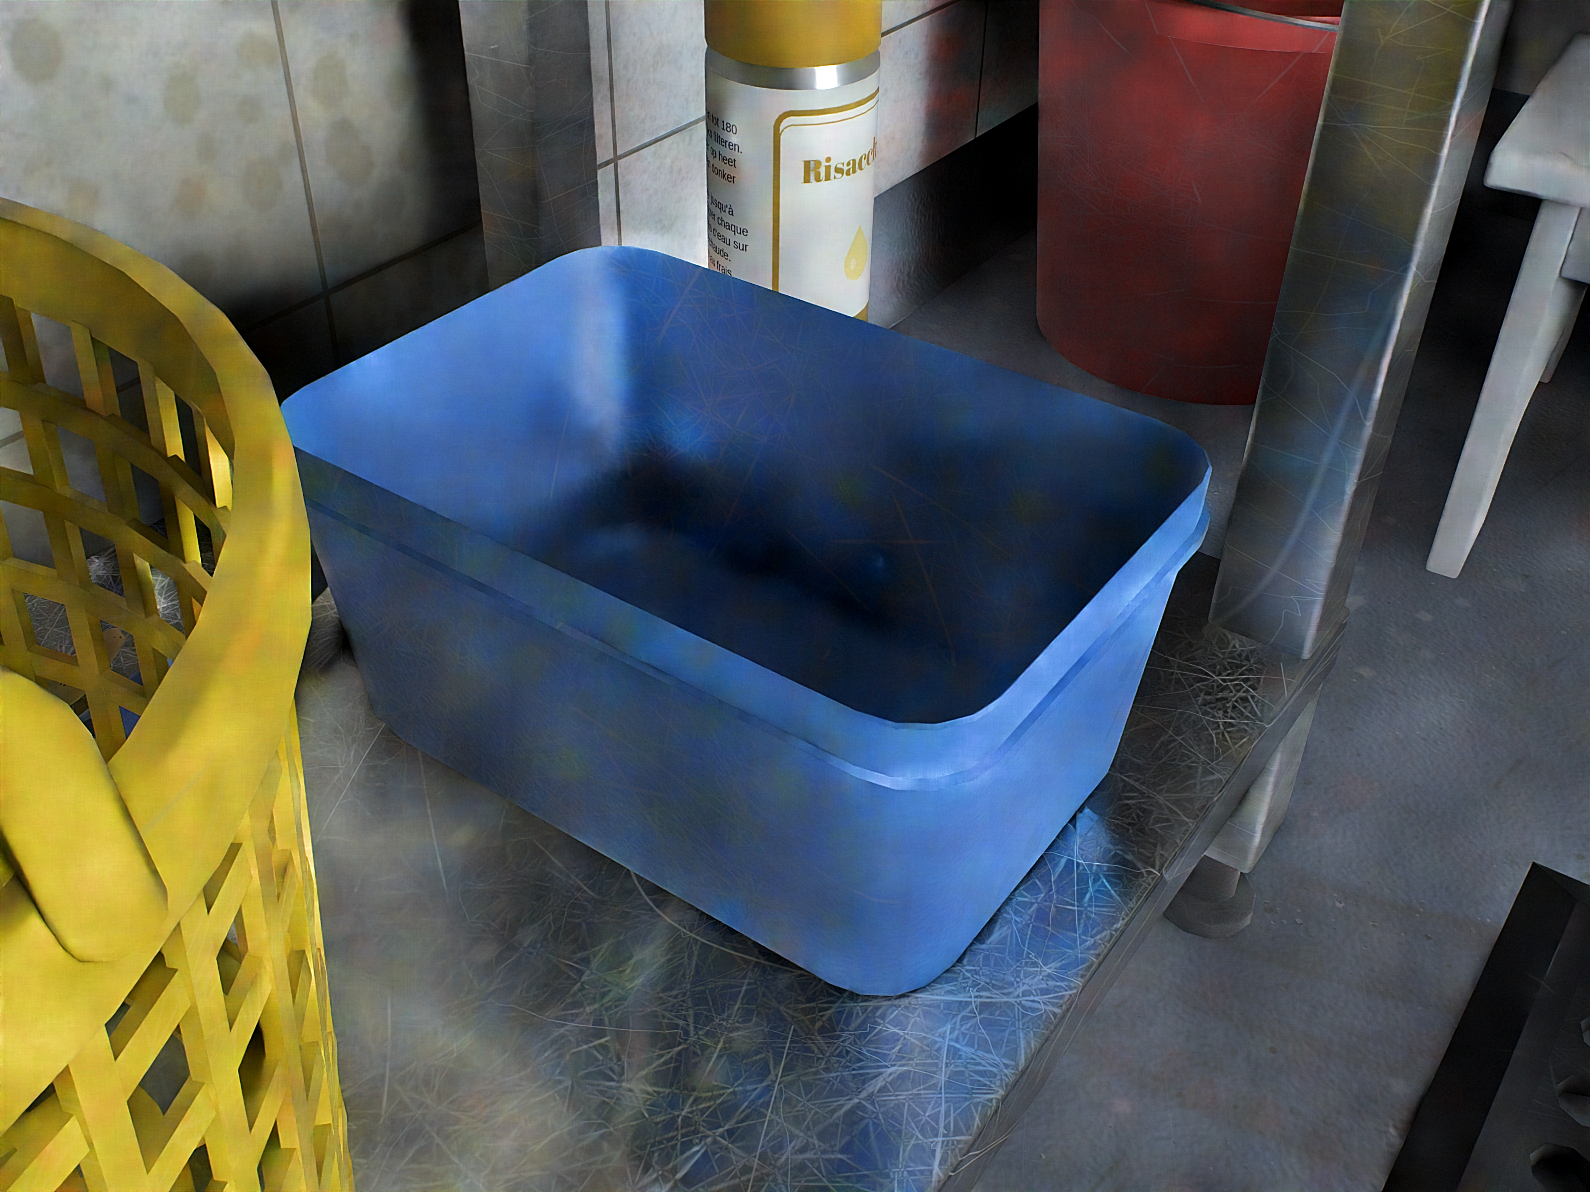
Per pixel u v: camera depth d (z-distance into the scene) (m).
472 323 0.541
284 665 0.241
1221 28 0.881
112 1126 0.217
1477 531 0.917
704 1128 0.421
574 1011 0.450
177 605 0.597
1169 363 1.034
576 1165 0.411
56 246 0.332
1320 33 0.872
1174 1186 0.588
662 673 0.410
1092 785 0.510
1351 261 0.499
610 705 0.438
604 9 0.800
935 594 0.563
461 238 0.775
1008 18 1.153
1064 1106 0.615
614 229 0.869
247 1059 0.431
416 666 0.495
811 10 0.527
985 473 0.528
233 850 0.248
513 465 0.579
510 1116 0.423
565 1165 0.411
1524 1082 0.616
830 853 0.414
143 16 0.596
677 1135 0.419
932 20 1.067
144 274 0.317
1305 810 0.747
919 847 0.401
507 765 0.496
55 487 0.377
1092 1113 0.612
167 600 0.600
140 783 0.202
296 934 0.299
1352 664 0.834
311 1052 0.315
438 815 0.511
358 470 0.518
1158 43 0.909
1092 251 1.022
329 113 0.682
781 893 0.440
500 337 0.554
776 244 0.576
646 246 0.898
